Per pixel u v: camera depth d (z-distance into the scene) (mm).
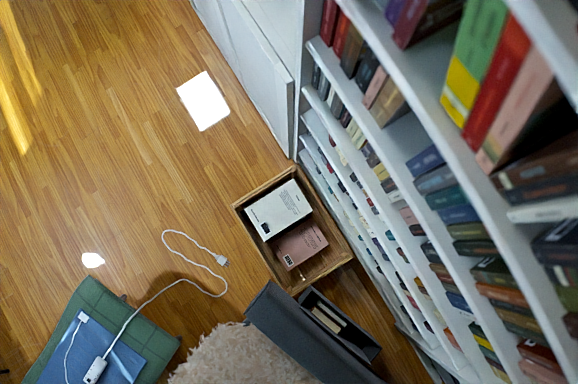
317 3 665
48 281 2030
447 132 506
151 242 2046
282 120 1435
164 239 2047
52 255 2041
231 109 2098
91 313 1620
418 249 993
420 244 994
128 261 2038
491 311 738
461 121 485
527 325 628
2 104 2111
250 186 2066
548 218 415
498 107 399
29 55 2134
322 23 728
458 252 739
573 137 374
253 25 1035
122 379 1586
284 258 1933
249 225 2030
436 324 1206
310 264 2013
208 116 2096
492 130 431
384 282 1754
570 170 348
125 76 2117
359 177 1013
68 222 2055
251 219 1836
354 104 771
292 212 1838
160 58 2124
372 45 524
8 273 2034
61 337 1631
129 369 1589
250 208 1839
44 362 1626
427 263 991
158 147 2084
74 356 1595
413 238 996
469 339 974
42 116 2103
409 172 760
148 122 2095
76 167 2079
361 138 921
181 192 2065
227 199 2061
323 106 1023
